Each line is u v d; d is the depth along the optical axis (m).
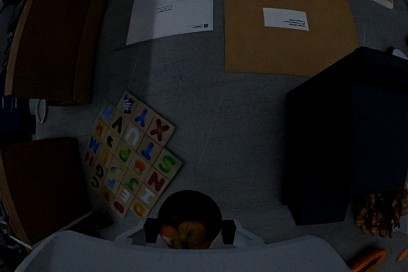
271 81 0.291
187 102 0.335
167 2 0.313
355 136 0.091
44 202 0.293
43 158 0.309
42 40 0.187
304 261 0.069
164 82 0.342
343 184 0.099
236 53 0.296
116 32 0.358
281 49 0.273
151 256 0.077
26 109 1.524
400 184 0.077
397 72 0.058
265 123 0.304
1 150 0.186
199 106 0.330
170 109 0.346
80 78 0.345
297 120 0.229
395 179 0.079
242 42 0.289
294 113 0.243
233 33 0.291
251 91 0.303
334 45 0.240
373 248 0.252
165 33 0.325
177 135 0.349
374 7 0.181
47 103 0.378
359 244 0.267
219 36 0.301
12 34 0.781
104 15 0.363
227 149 0.328
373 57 0.062
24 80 0.169
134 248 0.082
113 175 0.399
